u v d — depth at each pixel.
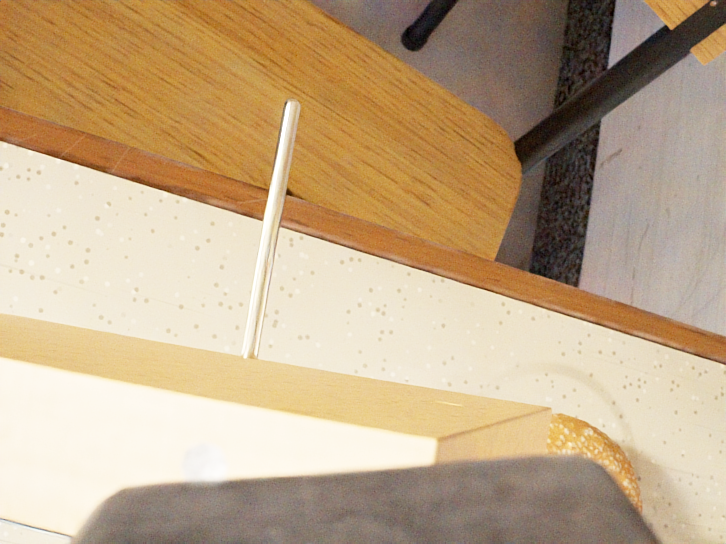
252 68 0.728
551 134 0.756
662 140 1.132
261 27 0.735
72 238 0.365
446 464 0.056
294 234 0.393
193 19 0.719
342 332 0.393
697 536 0.432
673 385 0.440
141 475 0.105
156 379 0.121
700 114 1.081
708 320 0.985
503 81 1.338
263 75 0.730
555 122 0.749
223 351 0.377
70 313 0.360
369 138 0.749
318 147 0.734
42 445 0.108
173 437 0.105
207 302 0.378
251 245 0.387
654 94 1.169
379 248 0.404
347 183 0.737
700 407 0.443
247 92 0.723
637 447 0.429
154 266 0.373
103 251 0.368
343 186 0.736
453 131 0.773
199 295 0.377
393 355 0.399
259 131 0.722
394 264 0.405
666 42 0.654
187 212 0.381
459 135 0.774
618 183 1.189
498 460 0.055
